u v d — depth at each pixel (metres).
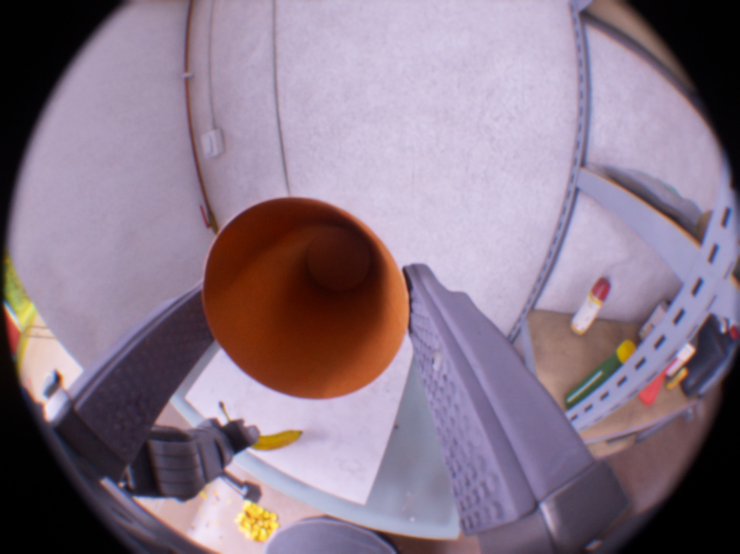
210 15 0.205
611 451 0.318
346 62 0.331
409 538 0.516
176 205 0.562
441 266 0.573
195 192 0.631
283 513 0.606
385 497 0.270
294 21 0.264
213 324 0.079
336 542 0.404
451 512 0.227
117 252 0.357
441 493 0.266
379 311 0.122
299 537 0.402
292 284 0.162
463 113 0.343
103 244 0.300
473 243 0.506
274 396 0.448
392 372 0.508
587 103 0.207
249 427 0.286
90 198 0.219
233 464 0.789
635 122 0.155
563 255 0.431
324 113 0.420
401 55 0.298
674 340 0.061
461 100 0.328
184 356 0.058
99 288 0.294
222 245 0.076
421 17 0.226
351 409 0.433
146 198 0.432
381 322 0.112
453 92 0.322
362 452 0.352
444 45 0.260
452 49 0.261
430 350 0.053
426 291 0.069
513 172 0.378
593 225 0.354
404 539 0.513
